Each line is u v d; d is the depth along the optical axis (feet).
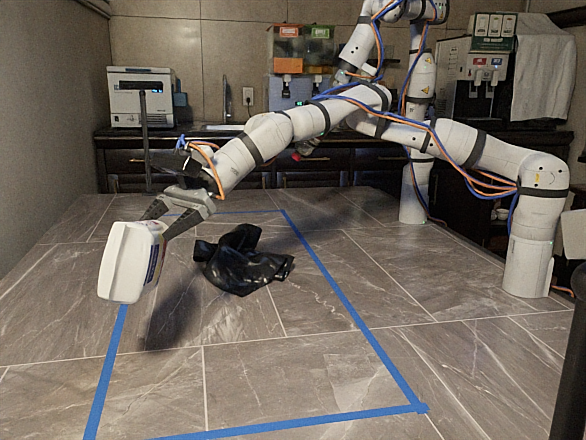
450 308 3.388
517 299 3.555
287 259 3.885
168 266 4.050
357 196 6.677
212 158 2.641
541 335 3.052
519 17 9.698
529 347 2.909
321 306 3.378
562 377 0.976
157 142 8.287
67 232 4.892
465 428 2.215
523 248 3.507
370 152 9.045
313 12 10.344
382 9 4.010
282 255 3.857
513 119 9.370
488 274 4.011
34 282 3.694
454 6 10.834
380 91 3.517
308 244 4.661
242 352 2.789
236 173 2.786
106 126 8.947
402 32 10.796
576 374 0.945
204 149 2.595
